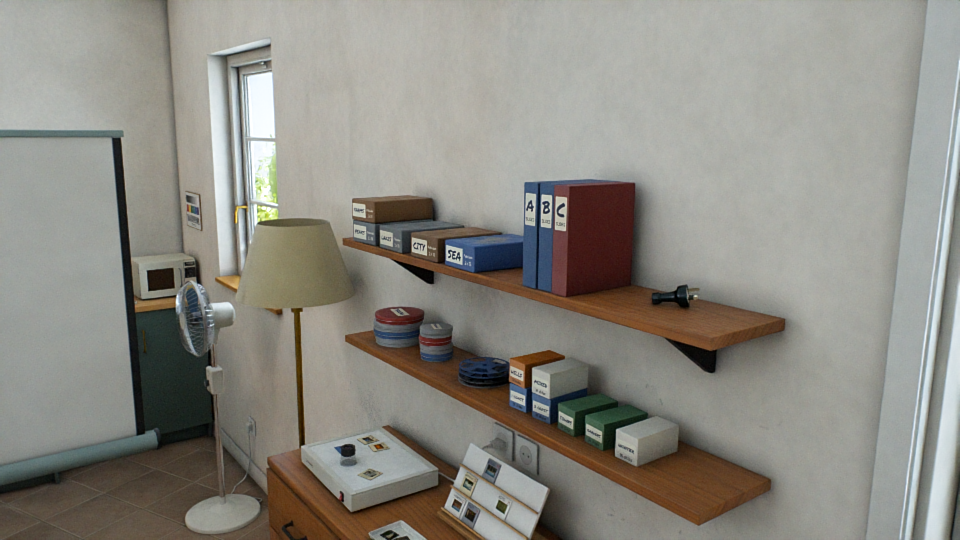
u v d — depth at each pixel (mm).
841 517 1220
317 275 2329
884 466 1104
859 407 1176
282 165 3061
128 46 4163
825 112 1171
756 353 1319
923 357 1047
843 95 1145
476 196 1965
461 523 1822
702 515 1185
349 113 2517
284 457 2230
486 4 1845
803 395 1253
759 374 1318
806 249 1221
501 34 1809
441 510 1901
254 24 3154
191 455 4079
